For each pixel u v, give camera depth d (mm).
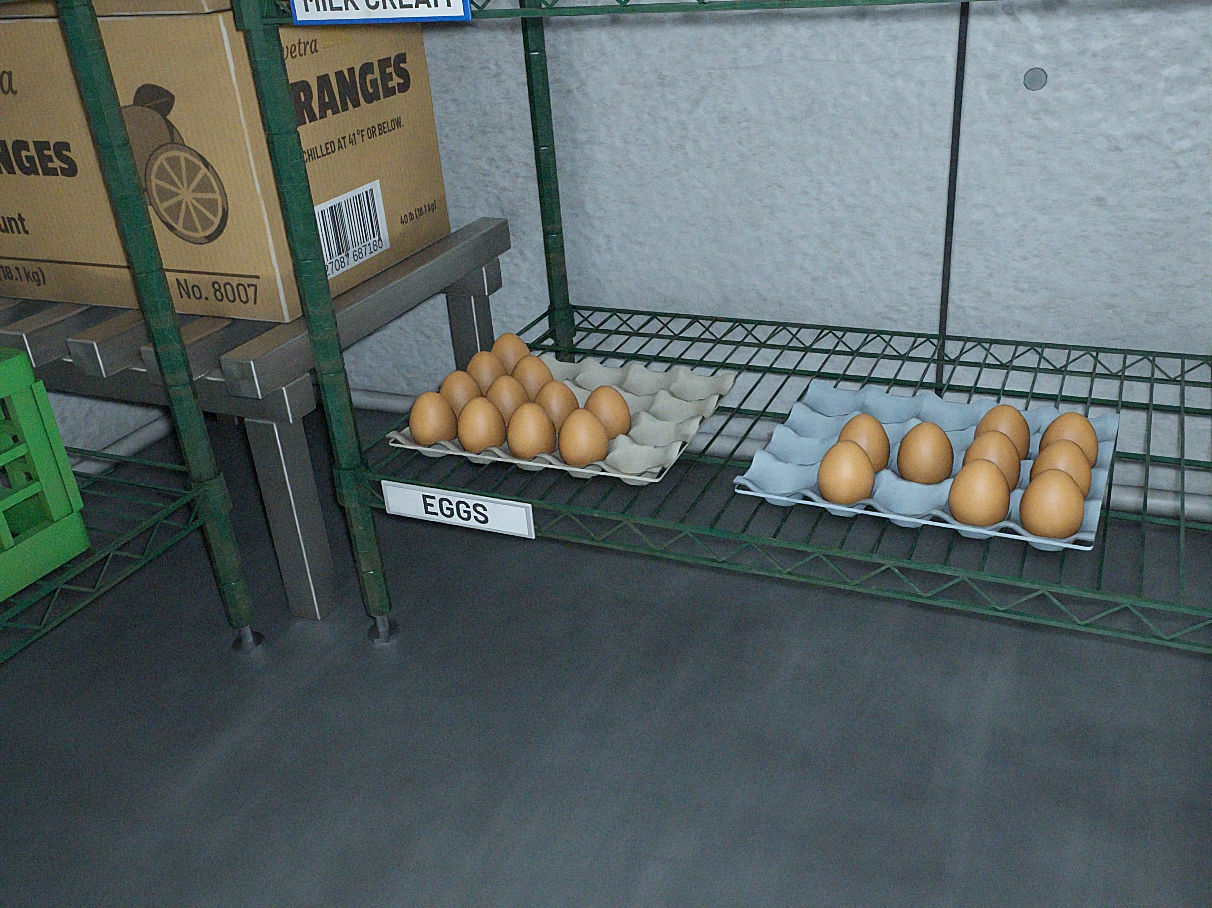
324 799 906
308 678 1051
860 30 1116
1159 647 1002
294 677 1054
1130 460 1195
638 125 1256
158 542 1303
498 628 1100
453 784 910
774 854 821
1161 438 1172
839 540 1199
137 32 961
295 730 985
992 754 897
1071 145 1084
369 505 1014
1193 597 1064
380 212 1152
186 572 1239
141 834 888
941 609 1075
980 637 1032
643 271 1334
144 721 1012
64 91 1023
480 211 1391
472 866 832
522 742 949
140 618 1163
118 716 1022
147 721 1012
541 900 800
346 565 1227
